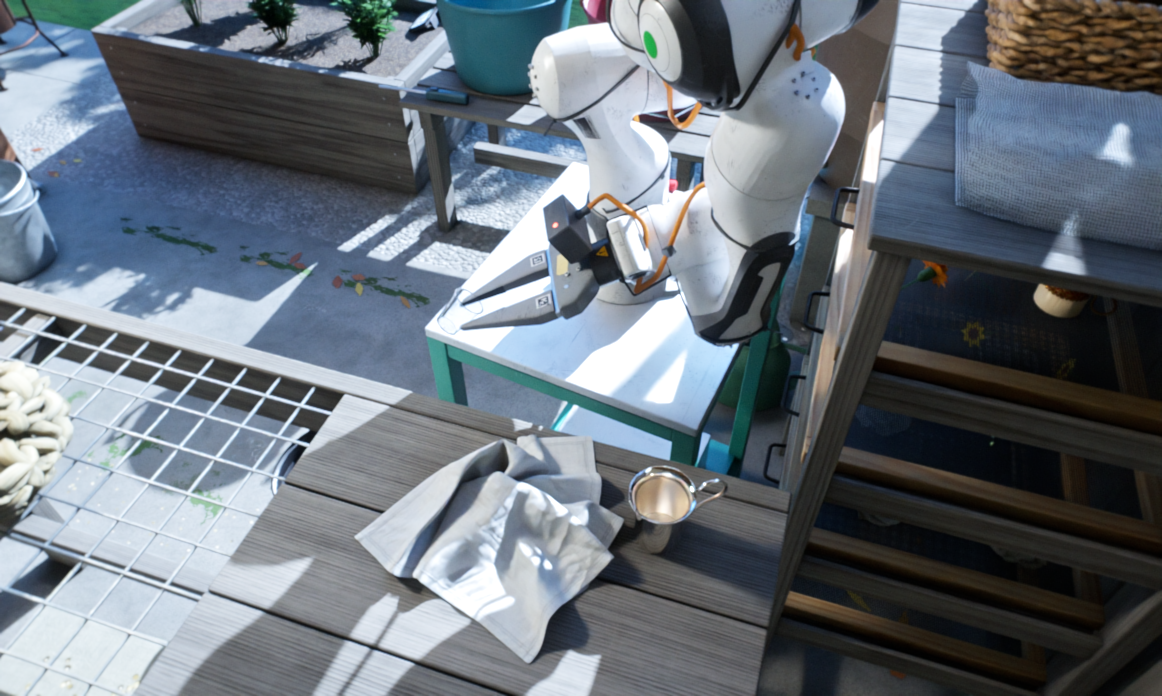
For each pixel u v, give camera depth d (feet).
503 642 2.610
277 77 8.510
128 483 6.323
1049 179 2.692
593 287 3.114
